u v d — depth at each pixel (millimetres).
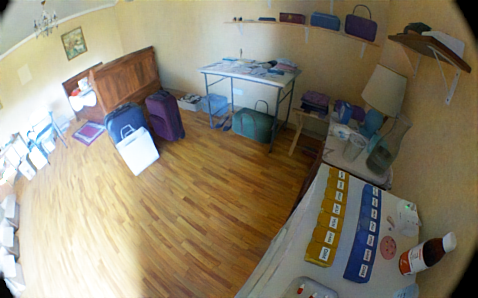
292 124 1739
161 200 1144
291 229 439
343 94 1193
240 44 1510
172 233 944
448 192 105
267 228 968
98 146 1682
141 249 825
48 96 1787
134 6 1888
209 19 1479
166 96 1385
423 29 161
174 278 703
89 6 1536
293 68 1154
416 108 319
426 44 125
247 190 1212
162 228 967
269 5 1061
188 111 2175
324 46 1048
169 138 1571
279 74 1137
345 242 208
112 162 1458
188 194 1193
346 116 624
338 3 721
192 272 746
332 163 498
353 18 665
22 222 563
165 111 1355
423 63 243
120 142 1196
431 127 220
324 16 787
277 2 1006
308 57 1202
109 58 2864
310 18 871
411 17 236
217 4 1299
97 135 1872
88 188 1170
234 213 1069
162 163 1447
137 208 1073
